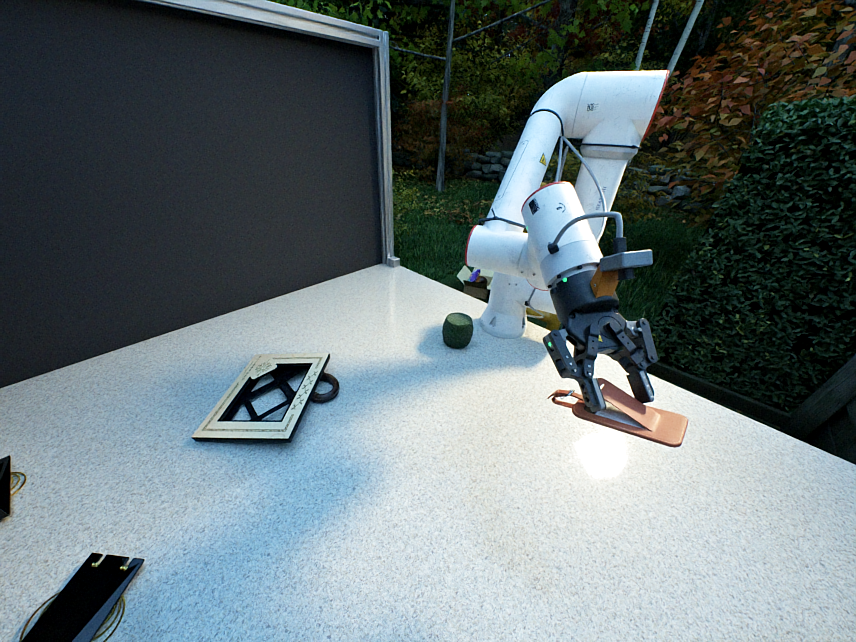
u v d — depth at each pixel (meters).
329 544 0.462
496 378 0.778
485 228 0.560
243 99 0.797
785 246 1.571
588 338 0.369
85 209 0.680
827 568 0.449
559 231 0.405
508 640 0.380
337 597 0.410
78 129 0.625
